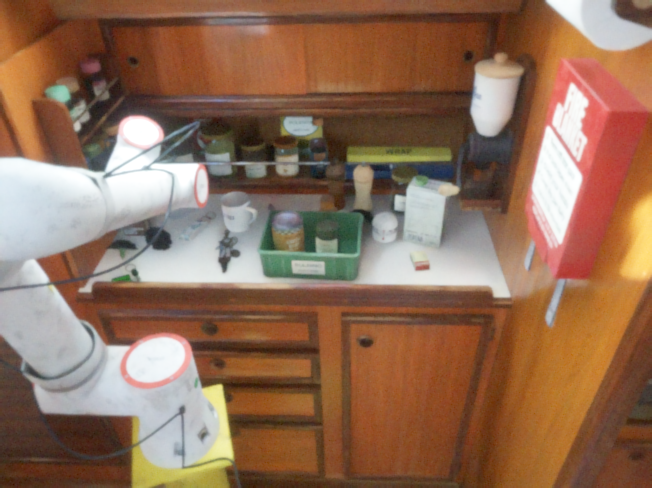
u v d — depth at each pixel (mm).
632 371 672
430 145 1748
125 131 1005
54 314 755
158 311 1264
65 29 1160
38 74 1062
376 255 1323
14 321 710
